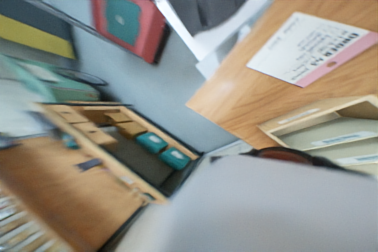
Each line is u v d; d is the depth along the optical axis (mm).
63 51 1282
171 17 316
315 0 135
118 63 1183
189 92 986
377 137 156
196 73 859
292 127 221
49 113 743
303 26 149
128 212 874
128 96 1443
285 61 176
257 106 235
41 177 798
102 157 733
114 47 1083
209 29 288
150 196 677
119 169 699
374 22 126
